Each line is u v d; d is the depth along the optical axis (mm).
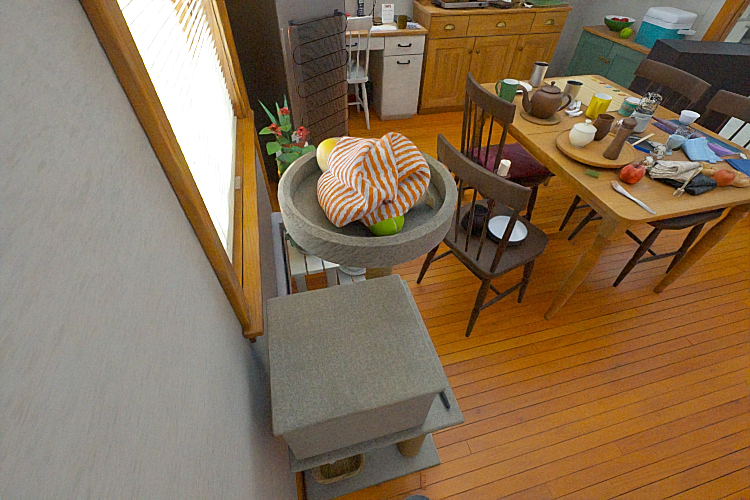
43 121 246
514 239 1465
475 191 1149
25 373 195
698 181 1209
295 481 1128
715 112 2280
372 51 3072
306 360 723
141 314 335
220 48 1259
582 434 1351
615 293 1849
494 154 1922
